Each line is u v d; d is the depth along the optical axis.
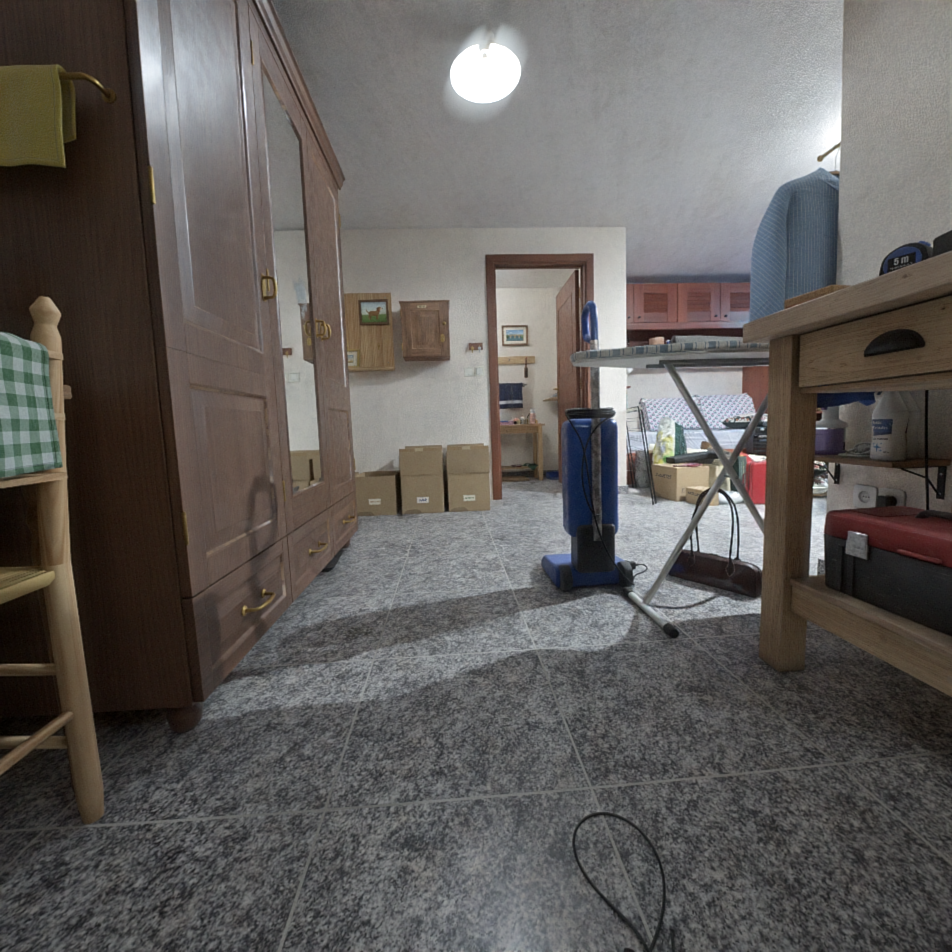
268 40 1.318
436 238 3.407
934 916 0.506
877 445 1.227
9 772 0.788
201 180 0.922
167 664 0.840
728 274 4.709
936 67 1.159
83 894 0.569
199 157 0.916
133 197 0.755
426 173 2.658
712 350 1.149
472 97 1.875
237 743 0.853
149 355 0.783
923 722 0.834
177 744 0.854
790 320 0.894
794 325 0.885
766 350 1.156
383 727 0.887
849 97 1.418
